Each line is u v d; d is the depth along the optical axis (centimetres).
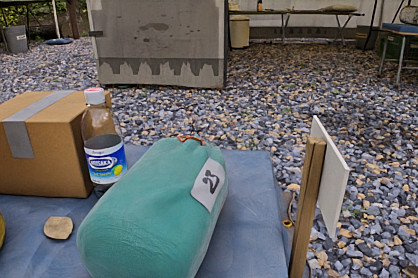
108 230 32.1
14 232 48.7
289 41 411.8
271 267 41.7
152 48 179.1
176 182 38.2
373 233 68.0
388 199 79.2
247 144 111.8
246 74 227.5
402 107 151.4
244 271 41.4
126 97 175.4
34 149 52.9
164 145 47.4
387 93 175.8
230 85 199.4
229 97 172.8
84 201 56.9
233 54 326.5
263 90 183.7
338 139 116.6
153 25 173.5
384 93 173.8
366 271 57.5
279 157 104.1
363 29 337.5
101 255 33.4
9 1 384.7
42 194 57.5
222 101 165.2
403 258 60.1
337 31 435.3
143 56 182.3
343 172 31.6
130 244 31.4
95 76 233.0
